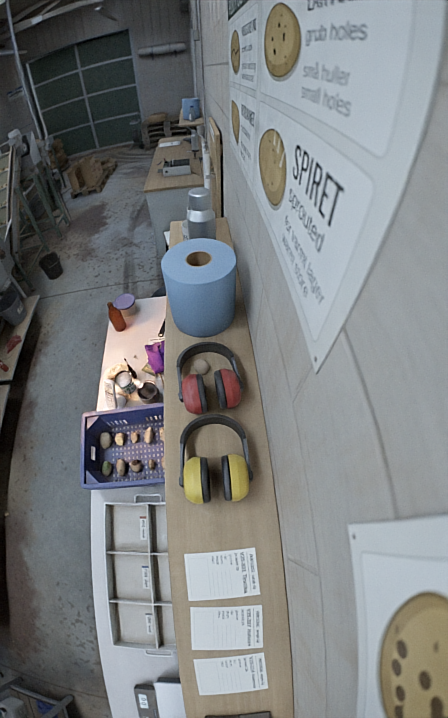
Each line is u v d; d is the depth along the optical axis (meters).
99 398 1.198
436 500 0.114
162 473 1.032
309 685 0.258
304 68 0.157
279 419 0.505
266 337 0.564
